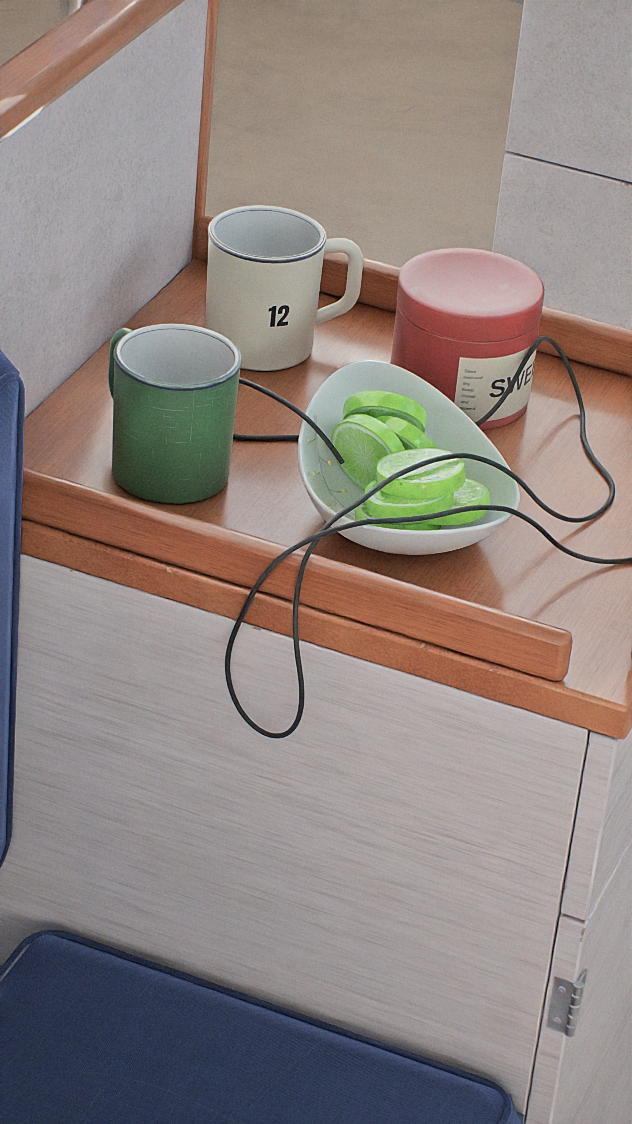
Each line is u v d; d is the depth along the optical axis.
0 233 1.836
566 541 1.879
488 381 1.966
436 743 1.799
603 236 3.246
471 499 1.836
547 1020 1.875
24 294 1.898
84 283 1.988
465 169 4.004
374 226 3.834
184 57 2.042
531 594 1.823
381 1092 1.877
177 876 1.942
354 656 1.791
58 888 1.993
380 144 4.049
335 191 3.913
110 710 1.893
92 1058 1.882
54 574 1.855
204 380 1.904
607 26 3.120
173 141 2.068
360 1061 1.899
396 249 3.783
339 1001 1.940
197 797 1.900
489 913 1.849
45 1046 1.889
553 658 1.733
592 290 3.286
